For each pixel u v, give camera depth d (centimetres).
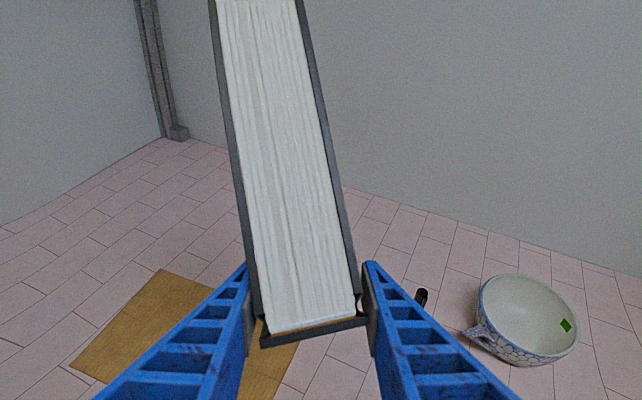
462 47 61.1
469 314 61.1
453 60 63.0
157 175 88.2
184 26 83.2
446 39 61.5
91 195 80.3
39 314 55.1
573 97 57.6
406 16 62.2
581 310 62.6
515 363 51.3
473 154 71.1
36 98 68.7
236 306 9.3
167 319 56.2
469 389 7.0
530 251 74.5
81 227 71.7
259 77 11.0
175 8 81.3
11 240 67.5
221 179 88.5
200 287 61.7
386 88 71.1
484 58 60.6
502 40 57.7
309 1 67.8
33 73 67.3
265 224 10.2
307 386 49.8
